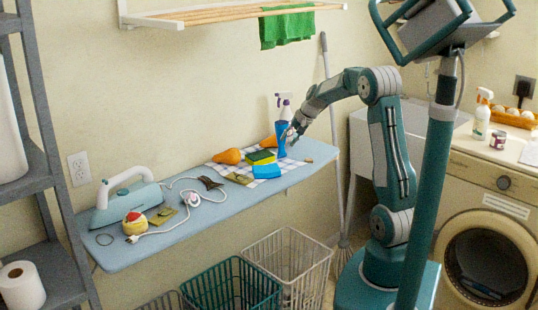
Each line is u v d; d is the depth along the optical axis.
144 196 1.359
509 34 2.010
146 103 1.435
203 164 1.692
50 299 1.049
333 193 2.475
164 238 1.246
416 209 0.882
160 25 1.089
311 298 1.996
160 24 1.088
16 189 0.868
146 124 1.462
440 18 0.692
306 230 2.399
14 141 0.881
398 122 1.052
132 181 1.494
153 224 1.304
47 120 0.875
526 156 1.534
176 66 1.471
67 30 1.157
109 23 1.243
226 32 1.574
